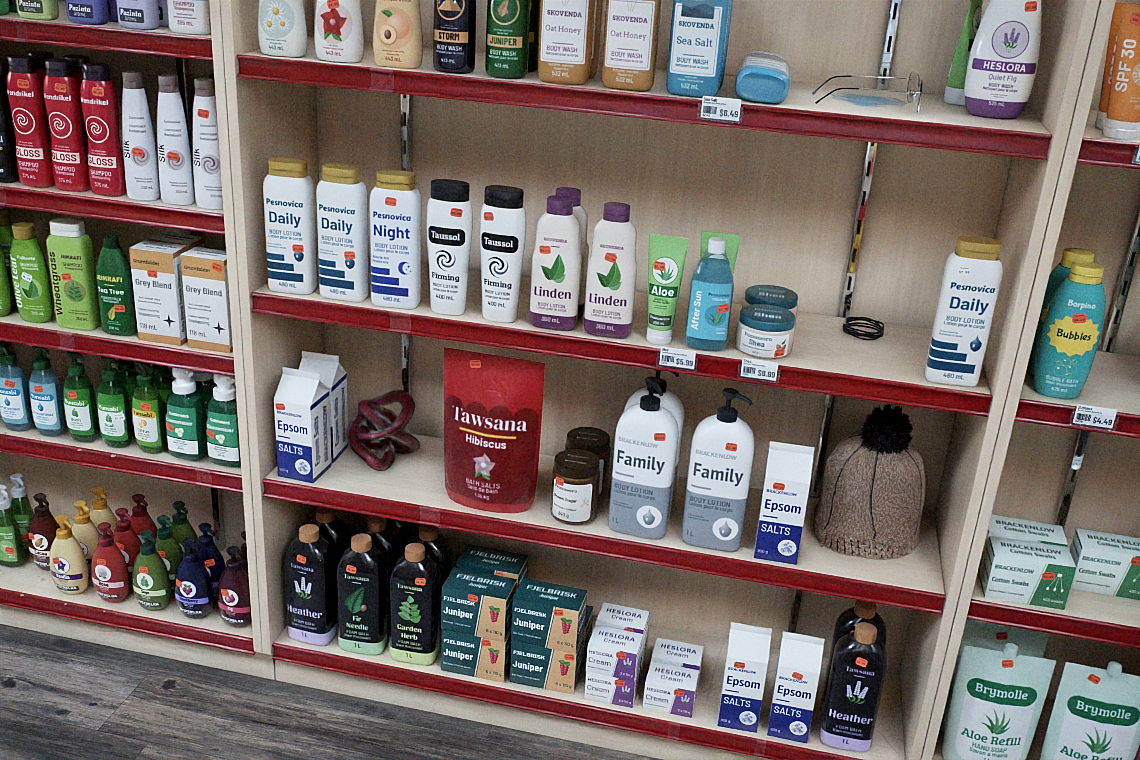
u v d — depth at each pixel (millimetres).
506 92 1690
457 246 1822
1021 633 1989
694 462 1879
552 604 2064
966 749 1981
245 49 1783
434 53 1717
